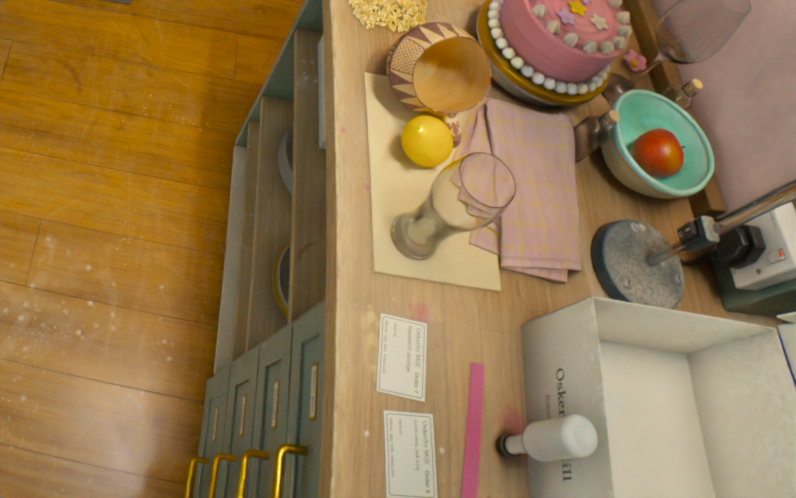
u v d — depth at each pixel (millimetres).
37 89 1891
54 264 1592
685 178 716
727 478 530
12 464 1327
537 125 765
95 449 1346
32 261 1596
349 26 905
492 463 577
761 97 674
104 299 1542
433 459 582
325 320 703
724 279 662
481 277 689
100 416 1387
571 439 482
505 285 686
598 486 472
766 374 521
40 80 1909
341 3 930
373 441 596
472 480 567
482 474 571
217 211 1675
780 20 660
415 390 623
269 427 863
